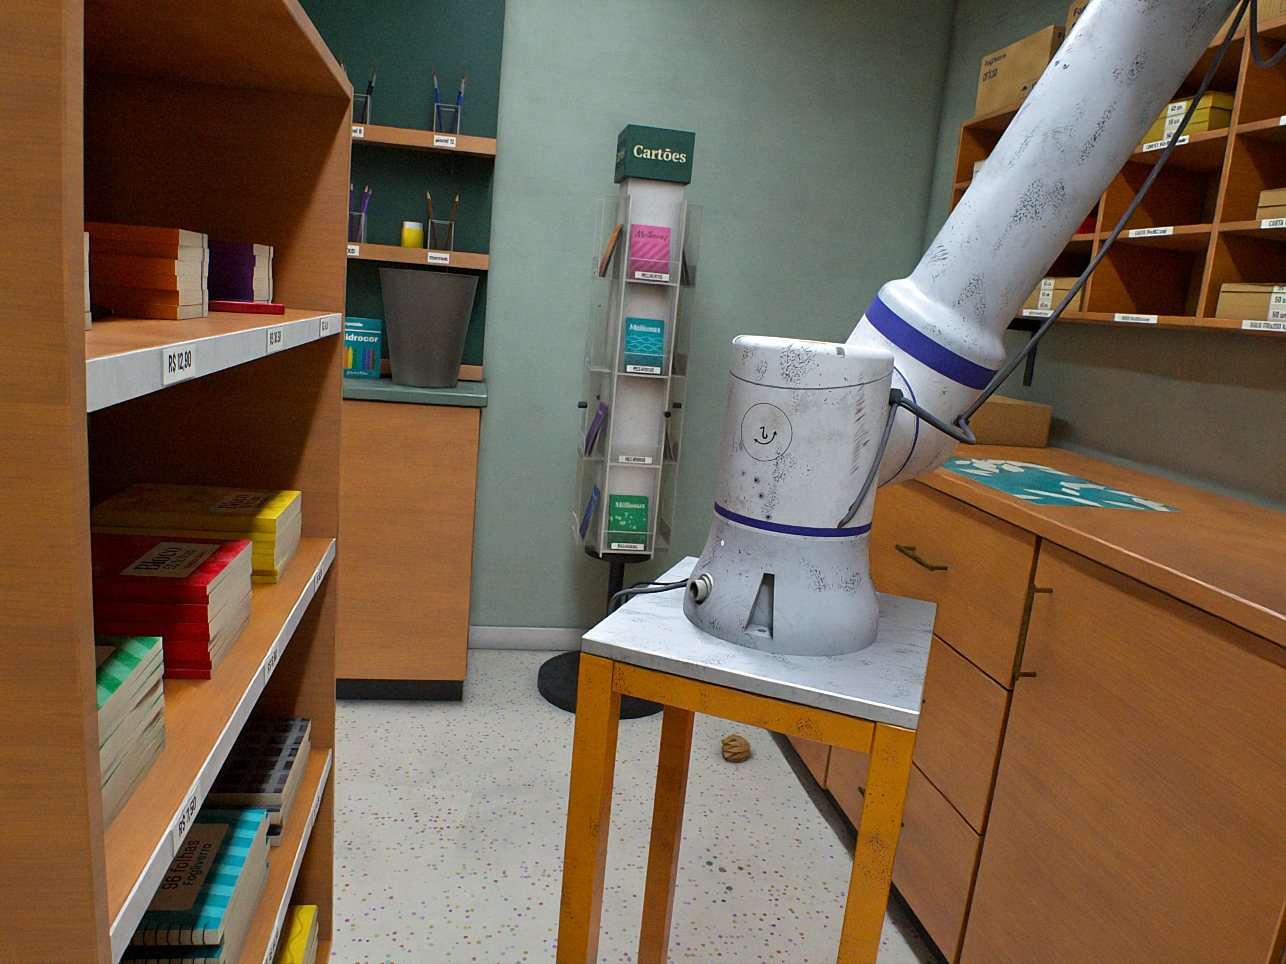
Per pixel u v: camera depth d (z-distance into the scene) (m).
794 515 0.817
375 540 2.298
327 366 1.217
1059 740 1.226
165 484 1.153
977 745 1.424
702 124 2.675
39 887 0.443
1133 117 0.815
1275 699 0.893
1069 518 1.277
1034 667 1.292
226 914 0.834
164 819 0.587
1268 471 1.560
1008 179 0.865
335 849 1.790
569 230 2.670
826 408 0.797
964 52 2.671
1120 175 1.676
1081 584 1.202
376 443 2.249
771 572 0.827
